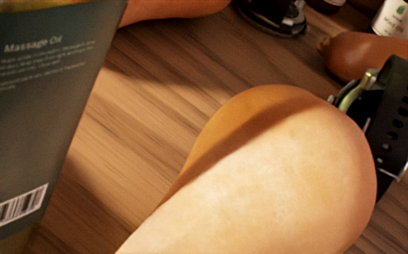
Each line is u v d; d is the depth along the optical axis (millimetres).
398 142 254
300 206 190
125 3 134
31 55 121
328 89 371
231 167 192
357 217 203
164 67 314
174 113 288
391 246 279
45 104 136
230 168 192
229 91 322
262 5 379
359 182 200
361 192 201
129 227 224
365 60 364
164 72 310
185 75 316
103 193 231
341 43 371
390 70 295
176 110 290
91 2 124
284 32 393
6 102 125
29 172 151
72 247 206
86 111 263
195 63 329
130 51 312
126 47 313
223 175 191
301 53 393
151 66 310
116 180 239
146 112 280
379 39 369
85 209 221
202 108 300
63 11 119
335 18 465
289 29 390
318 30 433
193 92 308
